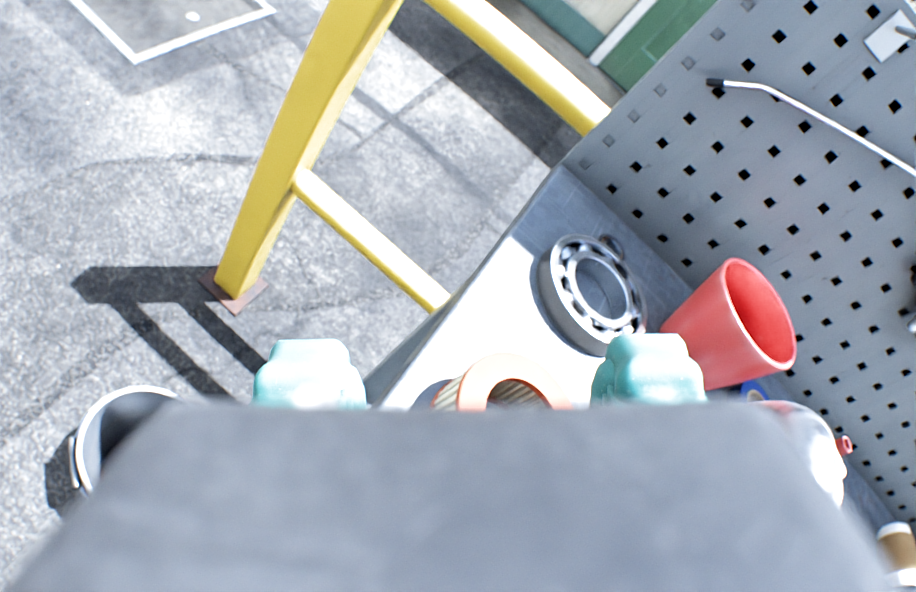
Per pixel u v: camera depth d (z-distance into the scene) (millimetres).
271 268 1370
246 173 1471
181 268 1250
